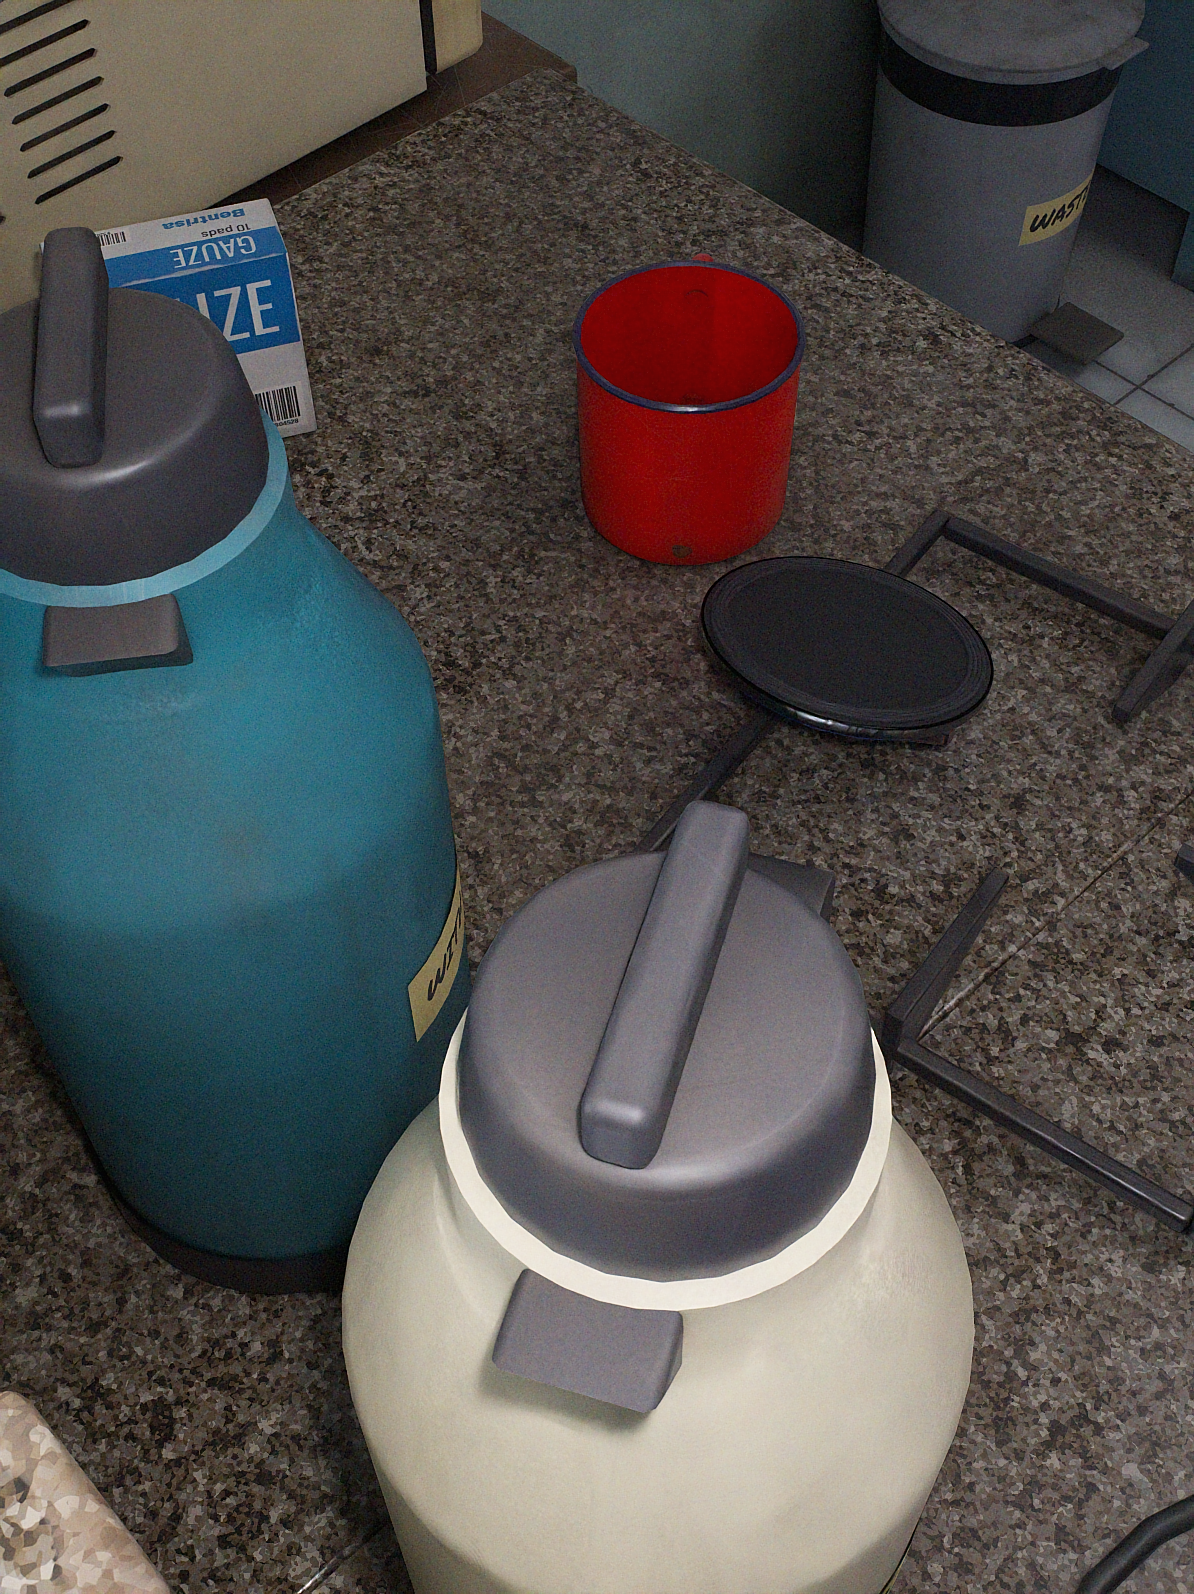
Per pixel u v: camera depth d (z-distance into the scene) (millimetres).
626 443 651
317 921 390
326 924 393
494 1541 296
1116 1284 522
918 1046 551
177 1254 512
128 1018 404
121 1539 205
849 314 780
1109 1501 486
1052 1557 477
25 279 807
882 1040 551
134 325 340
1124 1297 519
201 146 834
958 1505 486
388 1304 306
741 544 690
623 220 822
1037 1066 564
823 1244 257
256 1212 480
